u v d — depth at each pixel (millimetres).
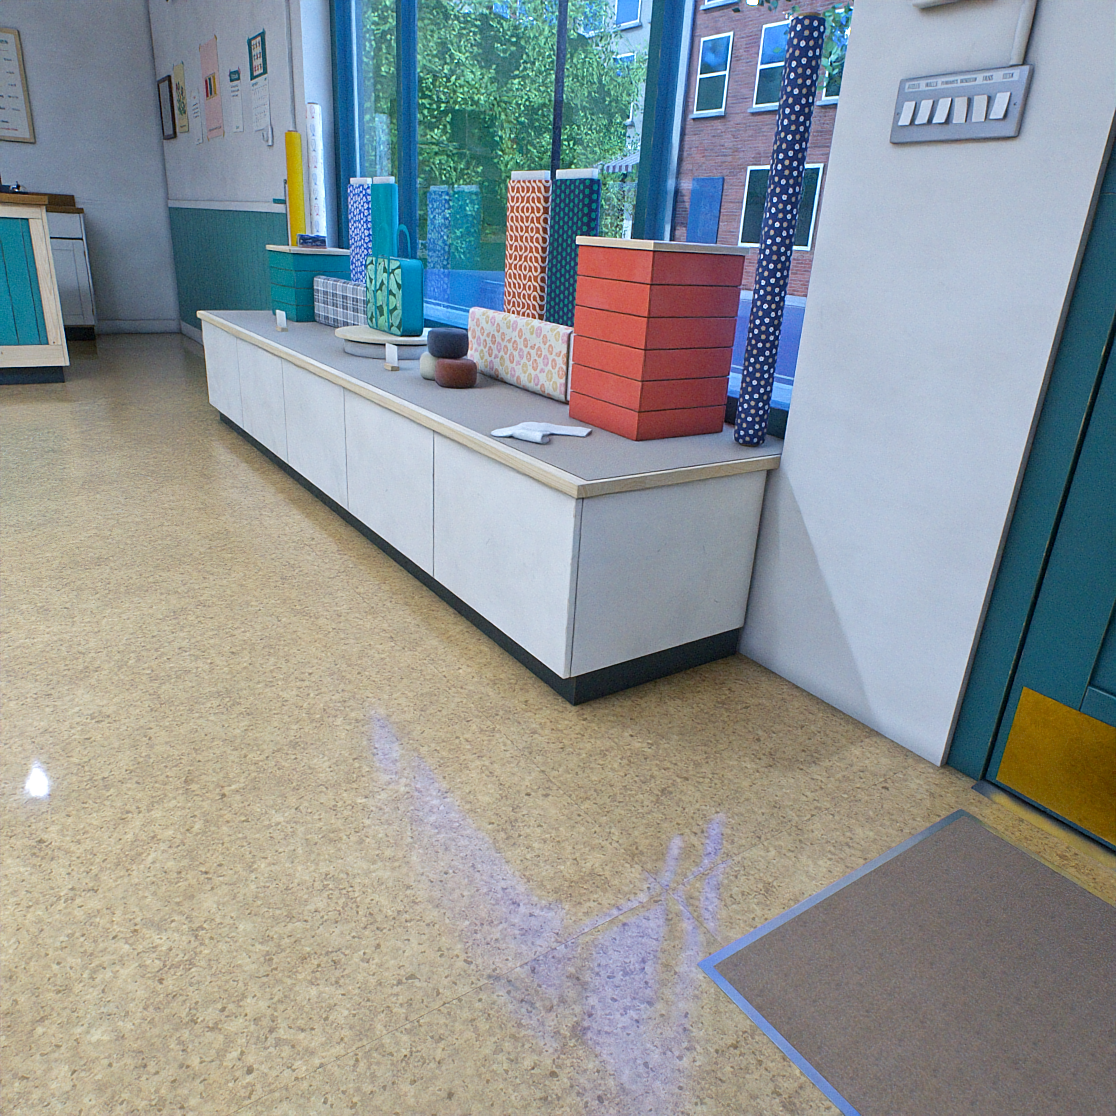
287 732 1589
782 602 1872
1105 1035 1064
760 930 1195
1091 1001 1112
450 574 2037
